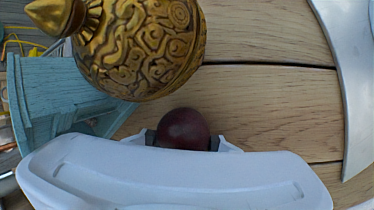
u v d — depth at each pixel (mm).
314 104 109
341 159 93
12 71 54
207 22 142
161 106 180
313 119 111
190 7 64
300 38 105
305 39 103
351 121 79
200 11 69
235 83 142
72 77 108
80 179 57
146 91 76
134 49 54
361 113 71
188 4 63
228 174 72
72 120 98
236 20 130
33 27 992
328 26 80
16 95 52
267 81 128
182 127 118
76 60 65
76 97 100
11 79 52
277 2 107
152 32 53
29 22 918
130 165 74
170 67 68
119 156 81
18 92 56
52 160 59
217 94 151
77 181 55
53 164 57
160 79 71
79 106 100
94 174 64
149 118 190
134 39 52
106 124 198
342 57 78
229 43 138
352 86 76
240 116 145
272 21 115
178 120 121
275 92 126
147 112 190
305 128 116
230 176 70
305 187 51
